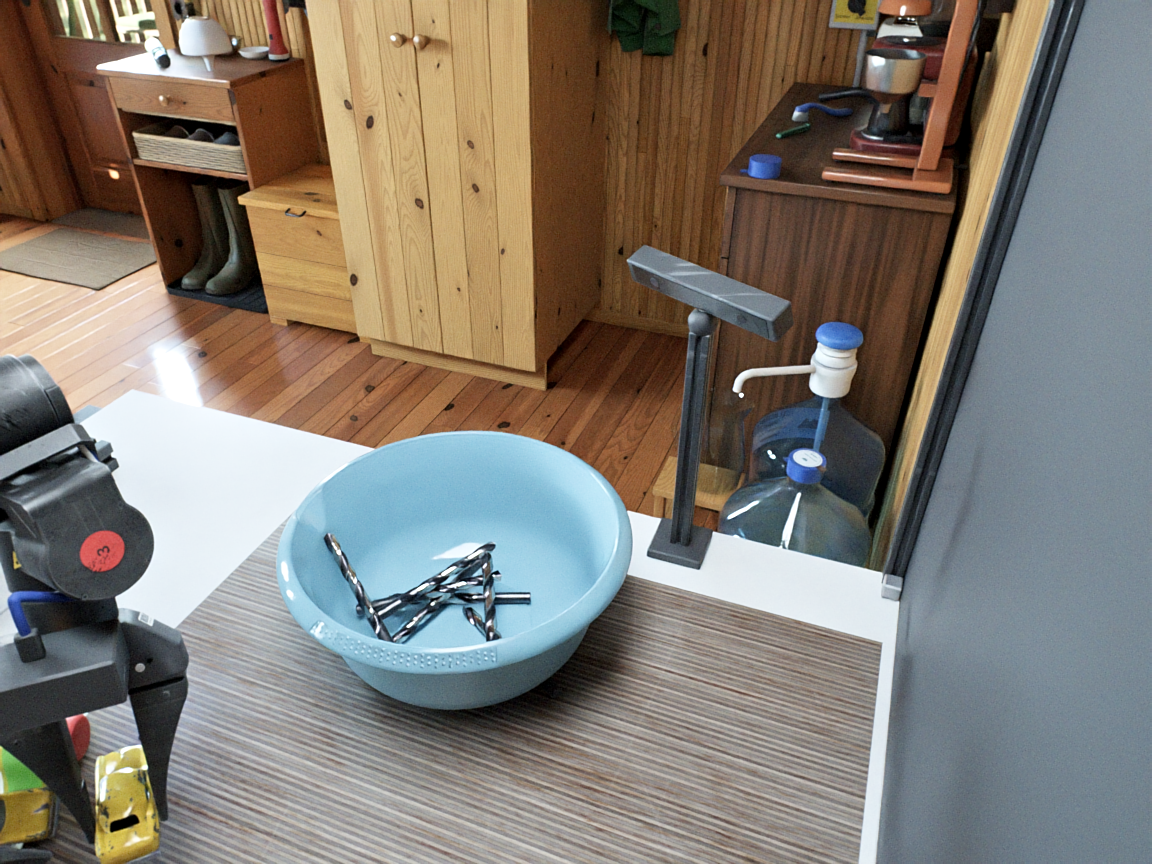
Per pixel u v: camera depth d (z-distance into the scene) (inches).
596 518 32.53
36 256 136.59
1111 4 19.27
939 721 20.66
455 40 81.39
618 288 114.96
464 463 35.54
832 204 64.31
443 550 36.36
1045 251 20.53
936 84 60.37
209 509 39.35
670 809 27.04
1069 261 17.74
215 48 103.67
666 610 34.10
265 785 27.73
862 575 35.79
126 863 22.42
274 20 109.06
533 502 35.54
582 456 92.25
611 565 28.64
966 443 26.21
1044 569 14.46
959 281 51.55
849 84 91.19
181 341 113.73
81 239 142.54
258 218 108.90
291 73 112.20
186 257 128.54
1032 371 18.96
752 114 96.55
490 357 100.41
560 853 25.85
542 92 84.03
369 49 85.25
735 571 35.99
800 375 72.89
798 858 25.73
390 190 93.23
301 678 31.30
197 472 41.68
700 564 35.83
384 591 34.58
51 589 20.54
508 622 33.40
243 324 117.80
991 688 16.28
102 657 19.33
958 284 51.70
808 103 77.75
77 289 127.12
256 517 38.88
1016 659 14.96
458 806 27.12
